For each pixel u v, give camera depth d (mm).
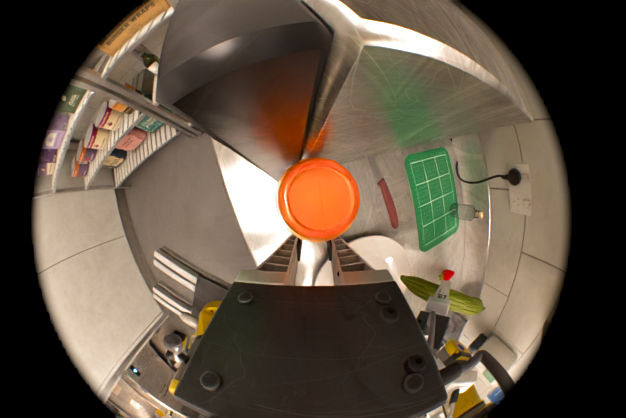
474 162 243
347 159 225
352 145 121
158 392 775
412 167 302
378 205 314
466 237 338
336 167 107
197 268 306
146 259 1208
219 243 1221
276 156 85
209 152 1100
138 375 703
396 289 56
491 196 227
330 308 51
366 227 320
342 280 75
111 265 738
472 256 317
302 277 330
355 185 109
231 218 1194
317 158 109
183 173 1110
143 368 886
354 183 108
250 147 57
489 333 197
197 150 1088
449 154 302
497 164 179
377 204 313
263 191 298
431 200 317
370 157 291
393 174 305
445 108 51
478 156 223
